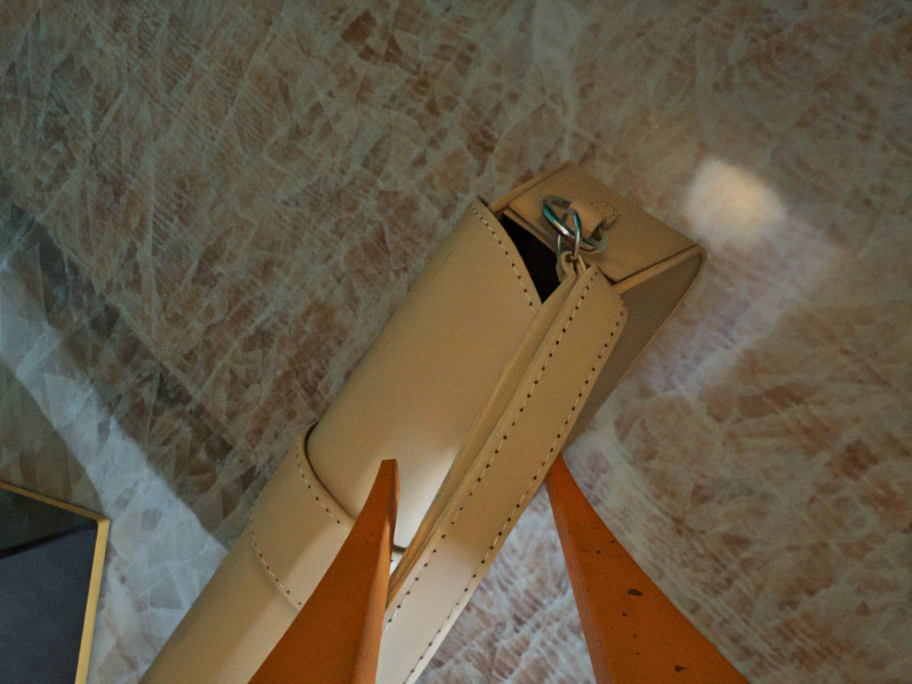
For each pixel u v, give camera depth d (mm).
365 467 172
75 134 394
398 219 325
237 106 358
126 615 375
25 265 405
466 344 164
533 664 299
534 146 304
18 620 324
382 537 121
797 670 265
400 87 327
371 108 331
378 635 108
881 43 260
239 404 353
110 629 378
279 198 348
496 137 310
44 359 399
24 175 407
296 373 342
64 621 352
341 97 337
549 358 134
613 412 290
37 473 399
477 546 129
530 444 131
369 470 171
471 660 309
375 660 103
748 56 276
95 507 384
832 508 262
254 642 181
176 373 367
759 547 270
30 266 404
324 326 337
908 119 257
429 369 167
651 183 287
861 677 258
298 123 345
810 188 267
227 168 359
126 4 384
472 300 164
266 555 179
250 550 190
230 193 358
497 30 311
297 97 345
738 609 272
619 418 289
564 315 137
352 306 333
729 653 273
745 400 273
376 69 331
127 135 382
